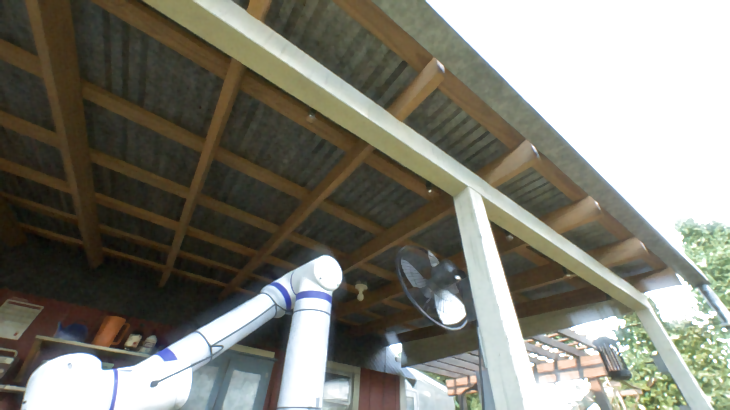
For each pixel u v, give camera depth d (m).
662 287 2.115
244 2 1.056
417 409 4.799
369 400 3.428
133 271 3.137
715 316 5.134
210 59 1.193
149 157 1.766
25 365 2.005
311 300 0.971
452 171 1.236
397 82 1.247
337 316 3.402
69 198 2.215
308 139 1.538
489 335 0.884
